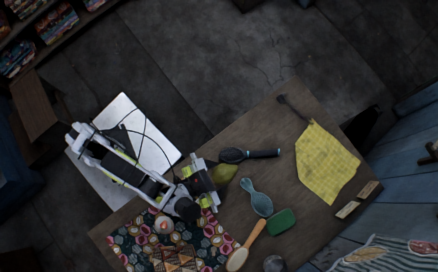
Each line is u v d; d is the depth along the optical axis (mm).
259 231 1044
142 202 1101
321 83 1994
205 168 955
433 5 2201
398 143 1489
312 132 1154
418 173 961
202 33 2060
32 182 1614
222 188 988
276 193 1115
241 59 2021
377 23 2118
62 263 1705
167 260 1042
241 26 2076
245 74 1998
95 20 2084
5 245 1705
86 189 1824
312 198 1112
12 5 1341
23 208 1777
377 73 2024
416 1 2196
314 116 1180
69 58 2017
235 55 2026
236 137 1158
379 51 2063
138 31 2061
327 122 1175
